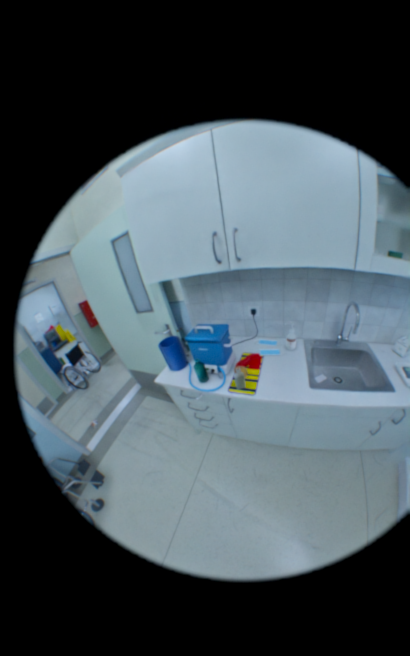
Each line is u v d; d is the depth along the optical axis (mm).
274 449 1282
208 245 607
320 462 1111
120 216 700
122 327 1379
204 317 1238
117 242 841
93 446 1286
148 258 694
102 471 1064
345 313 869
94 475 896
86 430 1459
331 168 313
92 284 1120
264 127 256
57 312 4037
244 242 571
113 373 2470
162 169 401
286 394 744
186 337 805
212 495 990
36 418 699
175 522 791
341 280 820
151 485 1032
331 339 1080
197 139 309
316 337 1104
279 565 511
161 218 553
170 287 1141
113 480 1011
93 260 950
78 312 2256
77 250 904
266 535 710
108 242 831
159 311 1135
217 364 866
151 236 616
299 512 816
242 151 337
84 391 2099
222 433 1275
